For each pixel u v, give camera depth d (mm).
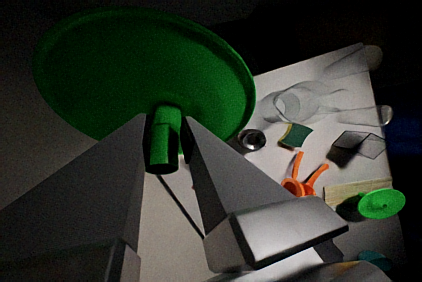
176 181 486
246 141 382
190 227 549
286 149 469
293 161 481
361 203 446
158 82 90
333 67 407
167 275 340
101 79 83
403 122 1213
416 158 1309
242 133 389
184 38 76
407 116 1201
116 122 113
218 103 112
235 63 92
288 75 409
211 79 95
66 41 69
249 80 103
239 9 450
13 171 192
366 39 645
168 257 371
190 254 464
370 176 507
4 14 288
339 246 591
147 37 72
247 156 471
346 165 492
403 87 1136
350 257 610
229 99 111
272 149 467
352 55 401
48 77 82
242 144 392
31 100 256
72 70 79
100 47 72
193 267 446
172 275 354
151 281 296
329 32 633
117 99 96
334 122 450
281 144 464
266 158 475
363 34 640
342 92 427
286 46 1031
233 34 794
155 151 75
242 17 476
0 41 257
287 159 478
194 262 463
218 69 91
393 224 569
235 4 432
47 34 65
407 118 1205
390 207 457
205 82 95
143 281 281
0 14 280
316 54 652
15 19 305
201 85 97
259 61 1051
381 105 1168
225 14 458
